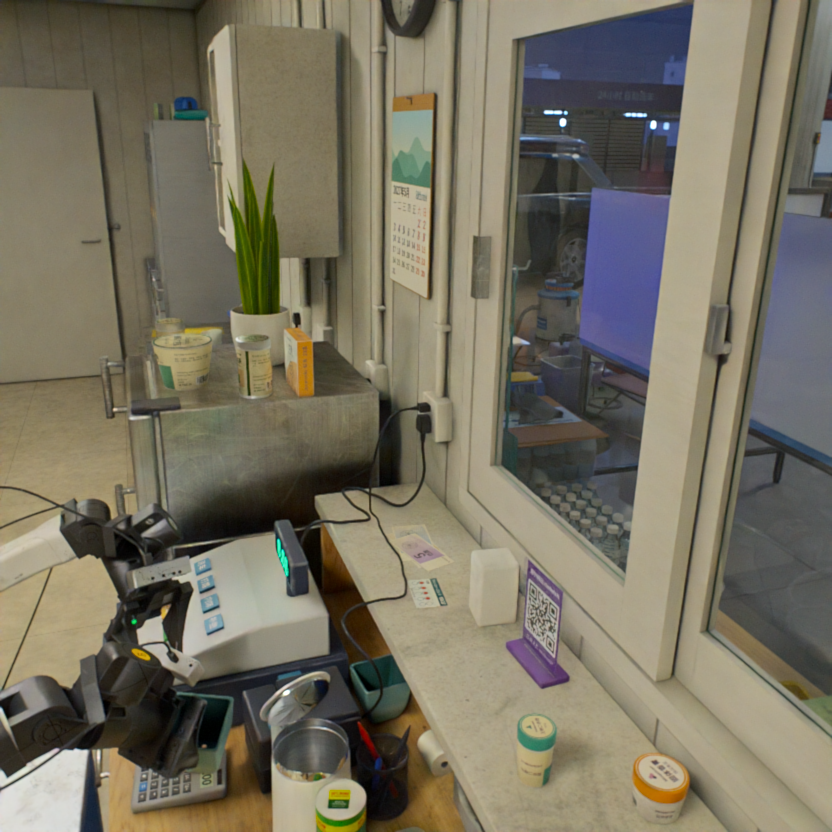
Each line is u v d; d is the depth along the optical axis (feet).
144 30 17.946
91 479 13.804
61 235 18.254
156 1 17.138
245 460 5.818
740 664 3.106
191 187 12.790
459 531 5.304
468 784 3.264
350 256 7.483
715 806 3.124
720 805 3.094
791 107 2.634
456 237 5.031
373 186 6.587
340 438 6.021
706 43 2.785
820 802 2.763
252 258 6.352
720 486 3.093
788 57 2.585
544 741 3.132
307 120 7.098
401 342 6.284
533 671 3.871
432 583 4.683
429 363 5.723
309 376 5.826
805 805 2.840
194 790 4.115
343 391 5.991
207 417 5.618
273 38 6.792
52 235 18.185
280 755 3.790
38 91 17.203
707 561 3.209
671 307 3.105
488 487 4.966
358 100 6.755
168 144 12.476
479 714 3.634
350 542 5.134
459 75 4.771
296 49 6.881
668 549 3.274
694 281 2.964
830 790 2.715
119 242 19.181
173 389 5.938
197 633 4.624
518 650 4.027
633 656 3.598
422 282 5.584
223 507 5.877
